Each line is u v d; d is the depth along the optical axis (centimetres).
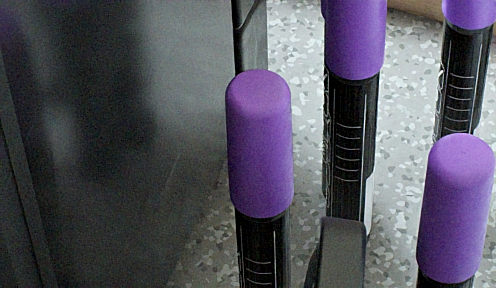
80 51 34.9
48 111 33.9
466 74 45.7
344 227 35.7
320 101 54.8
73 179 36.6
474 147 35.2
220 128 49.2
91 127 37.0
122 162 40.1
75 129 35.9
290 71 55.8
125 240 42.1
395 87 55.1
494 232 50.6
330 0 40.8
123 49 37.8
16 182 33.0
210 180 49.7
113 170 39.5
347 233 35.5
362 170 46.4
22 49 31.5
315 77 55.6
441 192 35.2
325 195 51.4
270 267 41.7
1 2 29.8
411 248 50.3
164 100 42.4
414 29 57.1
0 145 31.6
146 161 42.2
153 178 43.3
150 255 45.0
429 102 54.6
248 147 37.2
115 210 40.5
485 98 54.6
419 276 38.9
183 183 46.5
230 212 51.5
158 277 46.5
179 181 46.0
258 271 41.8
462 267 37.4
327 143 46.3
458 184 34.7
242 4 47.9
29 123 32.9
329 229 35.5
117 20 36.8
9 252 33.7
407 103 54.6
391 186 52.1
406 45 56.5
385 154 53.0
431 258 37.4
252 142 37.0
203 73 45.6
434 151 35.2
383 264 49.9
